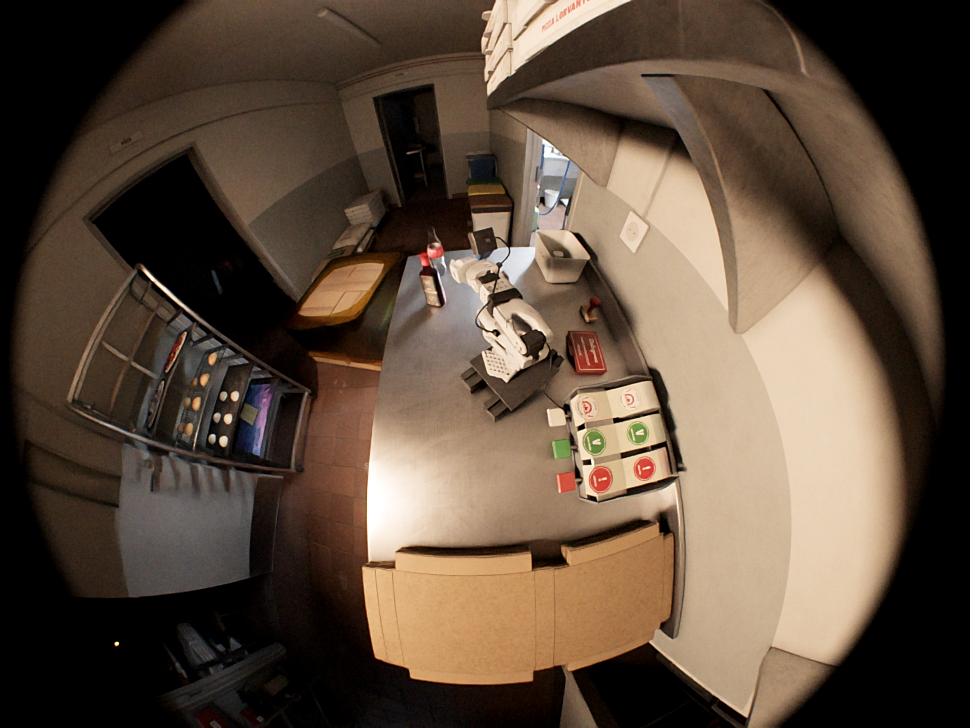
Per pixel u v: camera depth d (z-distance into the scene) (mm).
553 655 158
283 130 764
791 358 86
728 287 120
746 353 164
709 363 242
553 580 248
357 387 1486
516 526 338
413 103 3008
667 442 330
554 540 318
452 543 327
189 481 395
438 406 463
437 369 507
